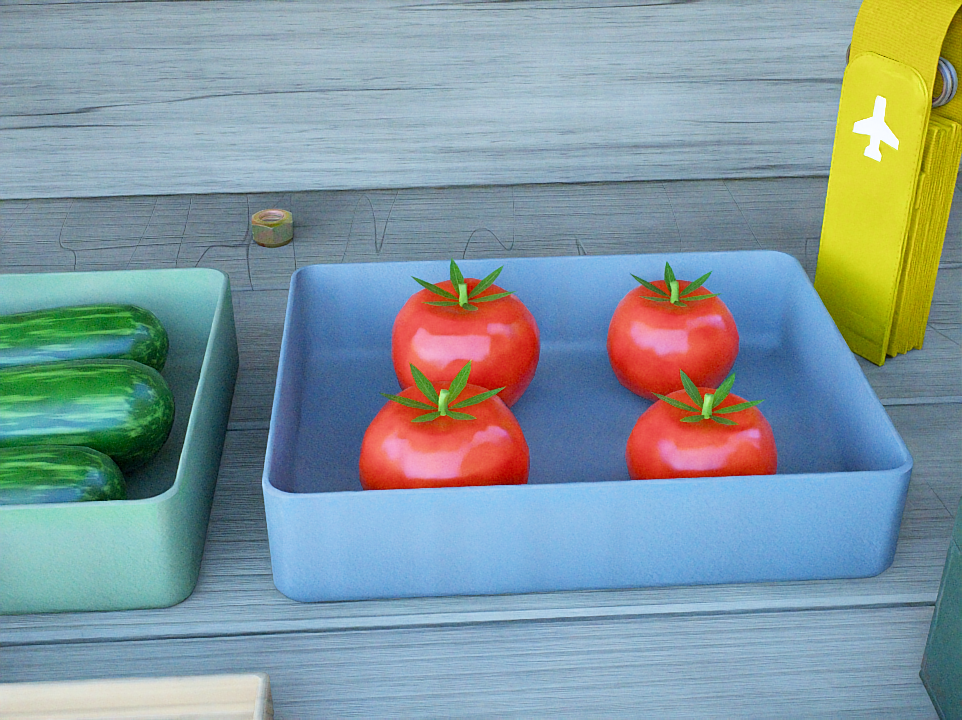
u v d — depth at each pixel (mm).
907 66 592
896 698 471
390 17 786
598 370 656
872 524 506
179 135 818
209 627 506
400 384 602
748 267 657
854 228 648
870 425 542
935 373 658
